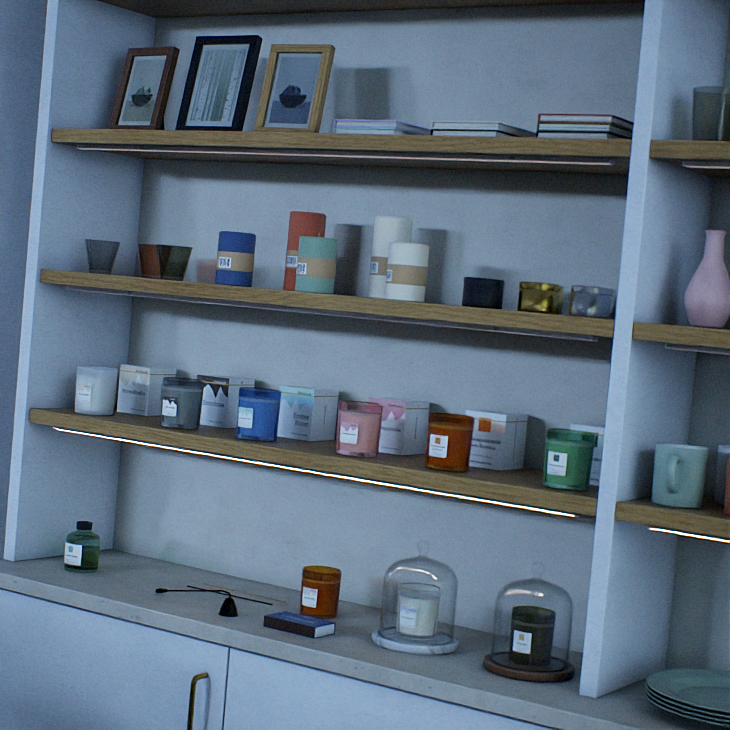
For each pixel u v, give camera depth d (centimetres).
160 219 326.1
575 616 272.2
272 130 285.3
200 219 320.1
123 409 317.1
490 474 261.3
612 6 269.6
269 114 287.3
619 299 238.1
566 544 273.3
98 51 314.2
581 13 272.9
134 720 279.0
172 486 323.5
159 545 325.3
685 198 249.7
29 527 311.1
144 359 328.1
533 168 271.0
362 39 298.4
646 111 236.0
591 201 271.4
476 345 283.8
